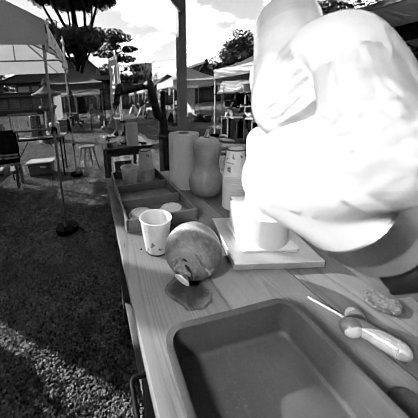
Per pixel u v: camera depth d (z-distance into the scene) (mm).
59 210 2662
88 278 1611
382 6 2131
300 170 145
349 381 251
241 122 5917
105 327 1240
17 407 894
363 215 133
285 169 153
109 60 5665
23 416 868
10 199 3039
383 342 302
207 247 424
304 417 246
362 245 149
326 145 130
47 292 1494
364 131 116
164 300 422
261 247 514
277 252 508
